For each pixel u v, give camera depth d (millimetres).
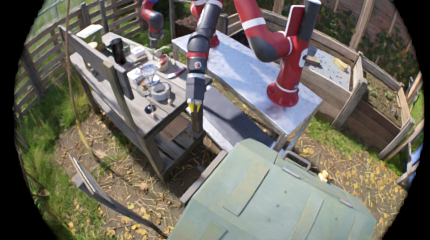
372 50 1901
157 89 1081
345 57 2302
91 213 1175
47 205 983
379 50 1810
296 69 899
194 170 1626
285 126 937
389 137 1500
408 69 1540
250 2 723
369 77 1915
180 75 1193
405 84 1707
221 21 2093
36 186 1108
